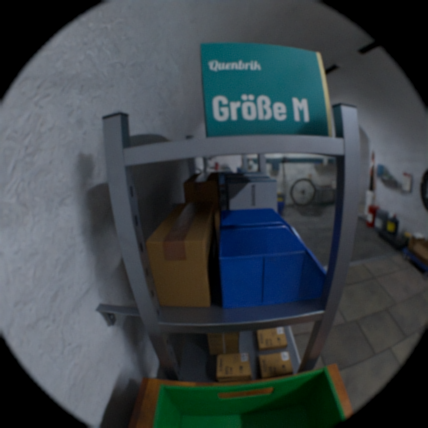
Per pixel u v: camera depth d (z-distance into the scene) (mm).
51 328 260
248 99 331
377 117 2718
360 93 2448
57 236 318
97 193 468
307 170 5302
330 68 1924
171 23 427
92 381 323
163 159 319
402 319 1335
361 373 1018
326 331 415
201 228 480
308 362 455
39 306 244
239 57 305
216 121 341
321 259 2812
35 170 246
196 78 1051
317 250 3076
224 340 661
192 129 1793
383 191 3418
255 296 447
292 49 297
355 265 2513
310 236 3581
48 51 156
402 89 1502
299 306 429
